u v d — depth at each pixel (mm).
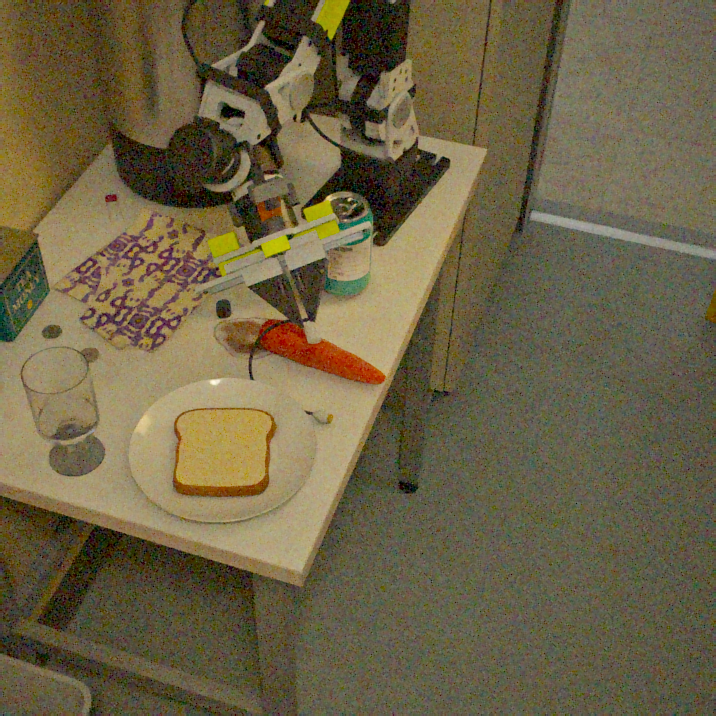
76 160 1502
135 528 1108
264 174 1168
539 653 1834
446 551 1974
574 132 2892
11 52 1291
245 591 1912
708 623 1876
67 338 1283
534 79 2116
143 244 1388
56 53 1385
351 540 1988
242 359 1261
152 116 1351
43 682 1473
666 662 1824
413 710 1762
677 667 1818
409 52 1634
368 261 1303
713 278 2494
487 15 1551
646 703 1773
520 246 2567
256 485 1107
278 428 1178
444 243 1408
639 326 2383
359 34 1286
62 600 1822
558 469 2106
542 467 2109
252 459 1135
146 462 1137
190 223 1432
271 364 1256
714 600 1908
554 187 2726
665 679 1803
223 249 1161
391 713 1758
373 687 1789
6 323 1253
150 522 1102
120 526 1116
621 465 2114
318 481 1140
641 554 1973
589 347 2337
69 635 1511
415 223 1436
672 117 2945
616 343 2346
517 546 1982
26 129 1363
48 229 1421
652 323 2390
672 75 3091
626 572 1946
